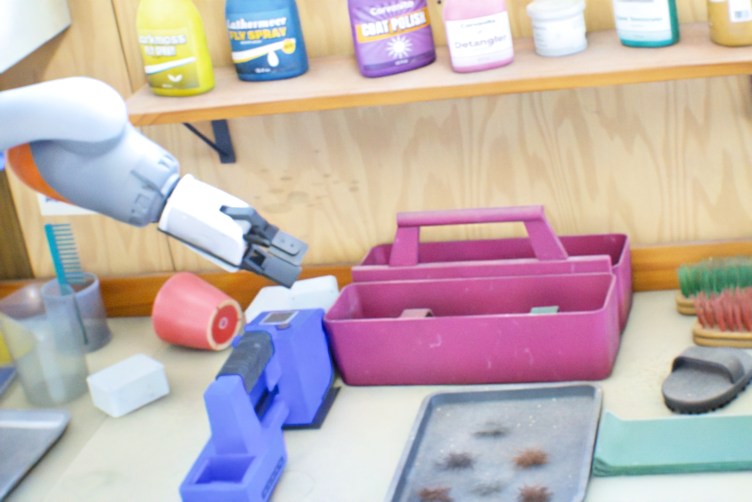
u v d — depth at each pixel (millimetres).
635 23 1990
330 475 1893
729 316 2021
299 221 2331
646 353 2053
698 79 2110
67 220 2425
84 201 1850
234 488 1765
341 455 1935
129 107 2141
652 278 2217
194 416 2096
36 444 2081
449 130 2222
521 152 2209
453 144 2228
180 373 2228
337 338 2071
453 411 1986
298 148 2286
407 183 2268
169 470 1966
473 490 1799
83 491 1947
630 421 1866
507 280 2103
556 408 1949
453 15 1995
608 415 1863
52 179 1829
